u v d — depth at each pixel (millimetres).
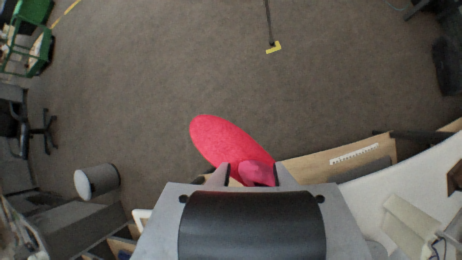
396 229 314
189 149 1224
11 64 1949
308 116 1159
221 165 169
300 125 1162
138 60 1304
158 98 1266
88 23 1425
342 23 1163
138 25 1327
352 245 64
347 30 1158
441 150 369
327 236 72
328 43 1168
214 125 196
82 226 772
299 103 1169
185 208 65
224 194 78
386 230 354
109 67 1339
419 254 200
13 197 777
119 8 1373
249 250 54
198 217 62
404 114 1087
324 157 928
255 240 56
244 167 171
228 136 191
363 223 387
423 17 1087
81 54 1406
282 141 1168
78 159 1348
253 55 1212
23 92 1476
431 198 363
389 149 889
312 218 62
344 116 1136
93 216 916
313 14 1187
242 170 172
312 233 57
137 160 1264
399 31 1113
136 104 1285
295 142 1160
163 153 1243
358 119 1125
